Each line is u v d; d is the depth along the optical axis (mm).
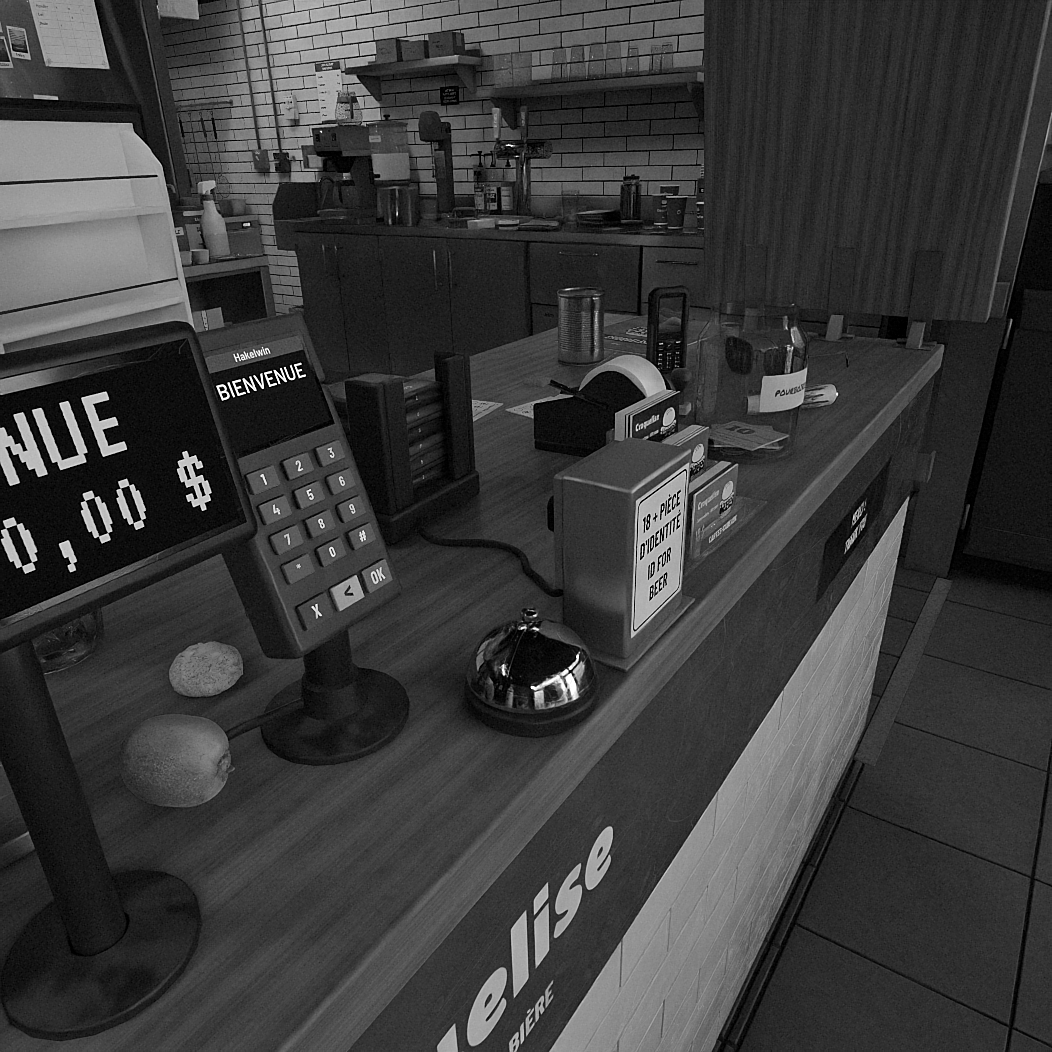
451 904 392
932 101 1161
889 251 1296
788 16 1207
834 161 1273
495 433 983
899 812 1613
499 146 3898
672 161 3767
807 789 1256
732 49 1272
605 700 502
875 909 1412
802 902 1433
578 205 4098
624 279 3374
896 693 1957
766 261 1416
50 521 264
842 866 1497
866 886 1455
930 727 1844
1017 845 1529
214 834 411
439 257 3886
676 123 3694
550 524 568
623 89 3705
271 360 421
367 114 4672
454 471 759
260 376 415
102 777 451
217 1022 321
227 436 316
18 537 256
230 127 5351
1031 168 1984
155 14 2738
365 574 452
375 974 351
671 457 533
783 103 1271
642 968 722
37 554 261
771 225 1379
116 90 2686
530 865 471
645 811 622
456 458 755
